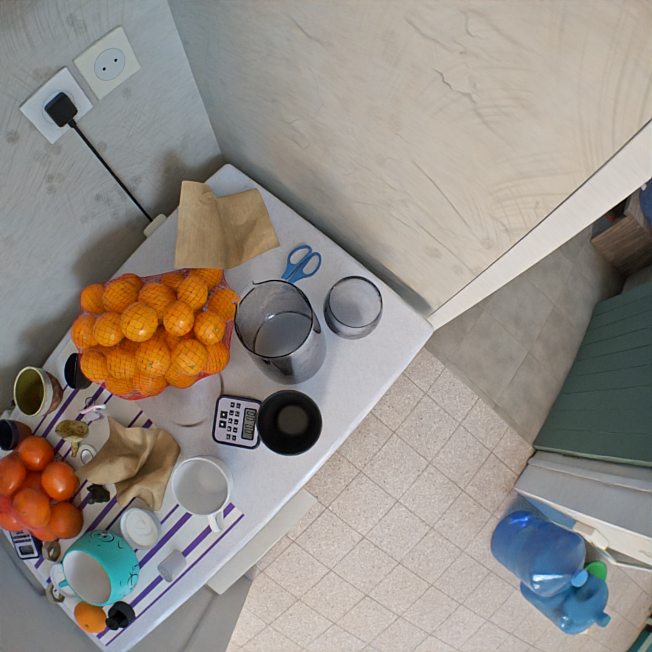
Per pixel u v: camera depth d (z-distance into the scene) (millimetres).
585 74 140
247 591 1096
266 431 457
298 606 1170
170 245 590
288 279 576
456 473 1304
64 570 360
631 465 758
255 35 315
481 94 214
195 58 433
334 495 1288
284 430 512
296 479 506
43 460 452
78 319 441
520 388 1381
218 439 498
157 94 461
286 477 506
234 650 1104
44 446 464
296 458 513
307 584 1196
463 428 1346
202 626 760
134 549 468
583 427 1055
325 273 578
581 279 1502
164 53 407
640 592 1090
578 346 1423
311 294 570
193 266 504
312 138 435
